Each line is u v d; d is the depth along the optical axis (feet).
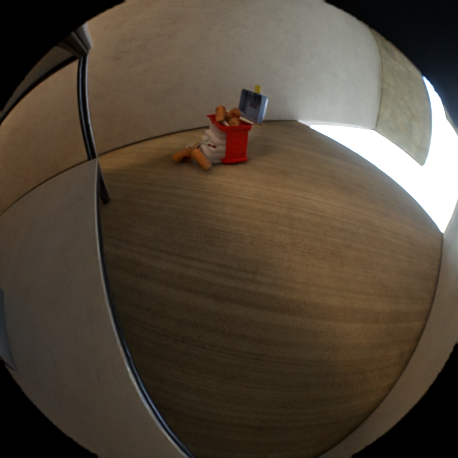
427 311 1.570
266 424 1.065
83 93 1.518
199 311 1.826
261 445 0.881
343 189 3.430
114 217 2.646
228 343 1.625
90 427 0.382
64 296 0.971
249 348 1.595
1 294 0.712
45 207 1.571
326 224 2.714
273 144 4.608
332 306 1.862
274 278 2.102
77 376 0.640
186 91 4.213
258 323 1.761
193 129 5.174
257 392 1.305
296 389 1.298
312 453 0.638
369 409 0.891
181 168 3.577
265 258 2.278
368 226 2.750
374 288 1.980
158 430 0.535
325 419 0.997
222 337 1.662
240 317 1.801
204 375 1.410
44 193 1.762
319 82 5.703
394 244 2.501
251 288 2.016
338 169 4.023
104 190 2.683
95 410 0.516
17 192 2.926
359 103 7.621
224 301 1.909
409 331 1.465
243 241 2.438
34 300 0.882
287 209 2.887
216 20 2.678
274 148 4.428
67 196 1.687
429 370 0.394
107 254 2.205
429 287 1.856
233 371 1.446
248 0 1.929
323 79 5.642
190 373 1.414
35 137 2.542
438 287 1.683
